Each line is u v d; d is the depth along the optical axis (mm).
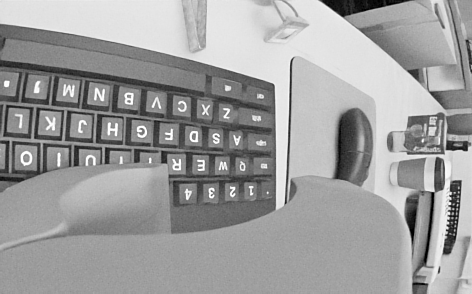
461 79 881
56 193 51
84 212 60
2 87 114
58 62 137
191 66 205
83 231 59
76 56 145
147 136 175
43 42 134
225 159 215
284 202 288
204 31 212
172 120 192
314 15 340
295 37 309
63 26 151
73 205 55
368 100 429
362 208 53
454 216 1089
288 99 296
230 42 245
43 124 131
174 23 208
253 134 236
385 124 491
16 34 121
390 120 512
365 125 334
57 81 138
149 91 177
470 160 1245
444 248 1109
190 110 203
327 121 339
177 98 191
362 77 427
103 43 160
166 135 184
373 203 57
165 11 202
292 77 295
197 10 219
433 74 974
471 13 1035
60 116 138
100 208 68
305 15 326
